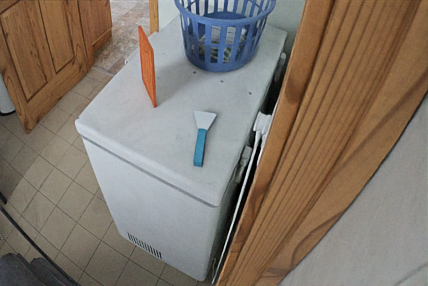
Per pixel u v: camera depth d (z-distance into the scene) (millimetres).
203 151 806
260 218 335
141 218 1109
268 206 311
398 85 147
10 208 1457
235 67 1062
